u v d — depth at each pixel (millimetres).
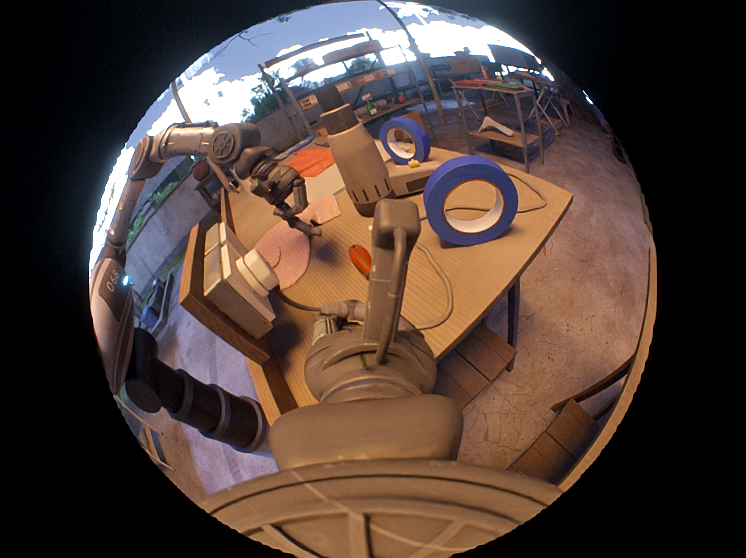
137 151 187
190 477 860
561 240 1139
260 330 252
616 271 848
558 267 1055
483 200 382
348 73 4956
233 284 215
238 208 838
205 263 240
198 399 338
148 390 221
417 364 90
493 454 687
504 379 867
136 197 255
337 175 625
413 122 443
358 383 70
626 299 729
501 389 847
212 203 3342
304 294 388
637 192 929
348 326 159
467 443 762
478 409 835
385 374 74
